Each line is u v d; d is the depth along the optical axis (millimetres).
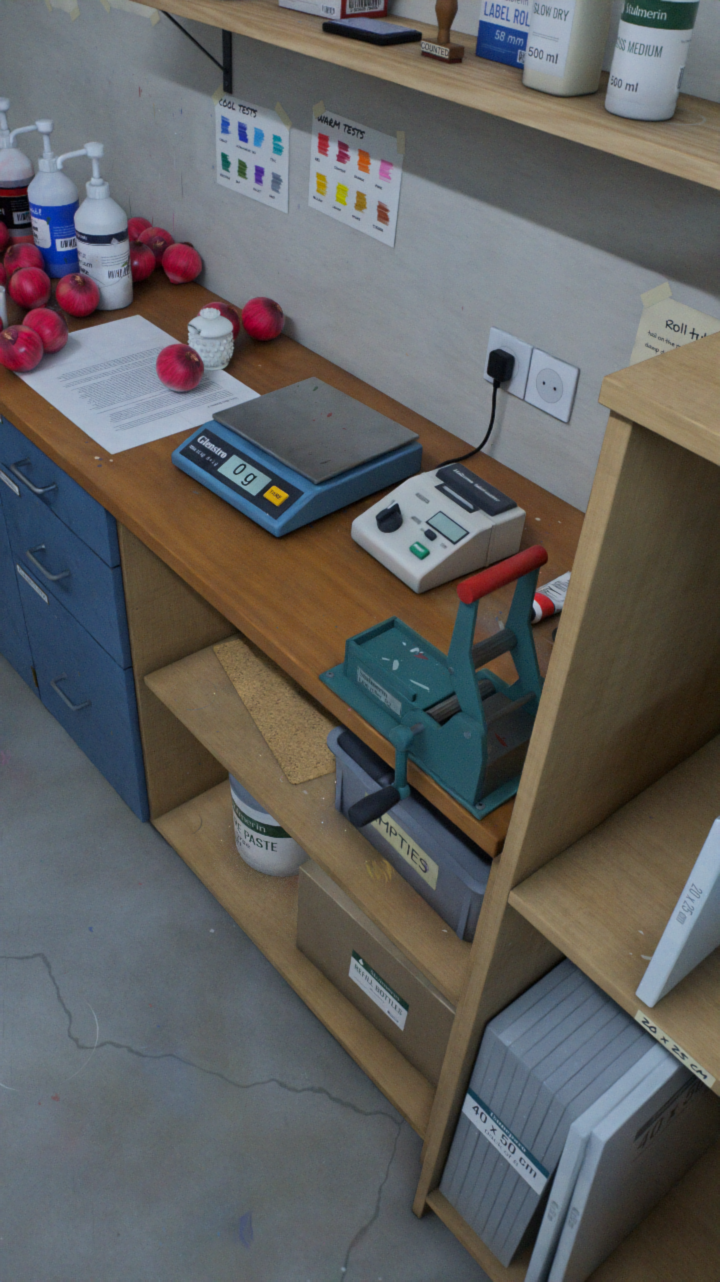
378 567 1361
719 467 793
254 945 1937
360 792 1477
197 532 1400
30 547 1897
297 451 1441
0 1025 1785
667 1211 1511
